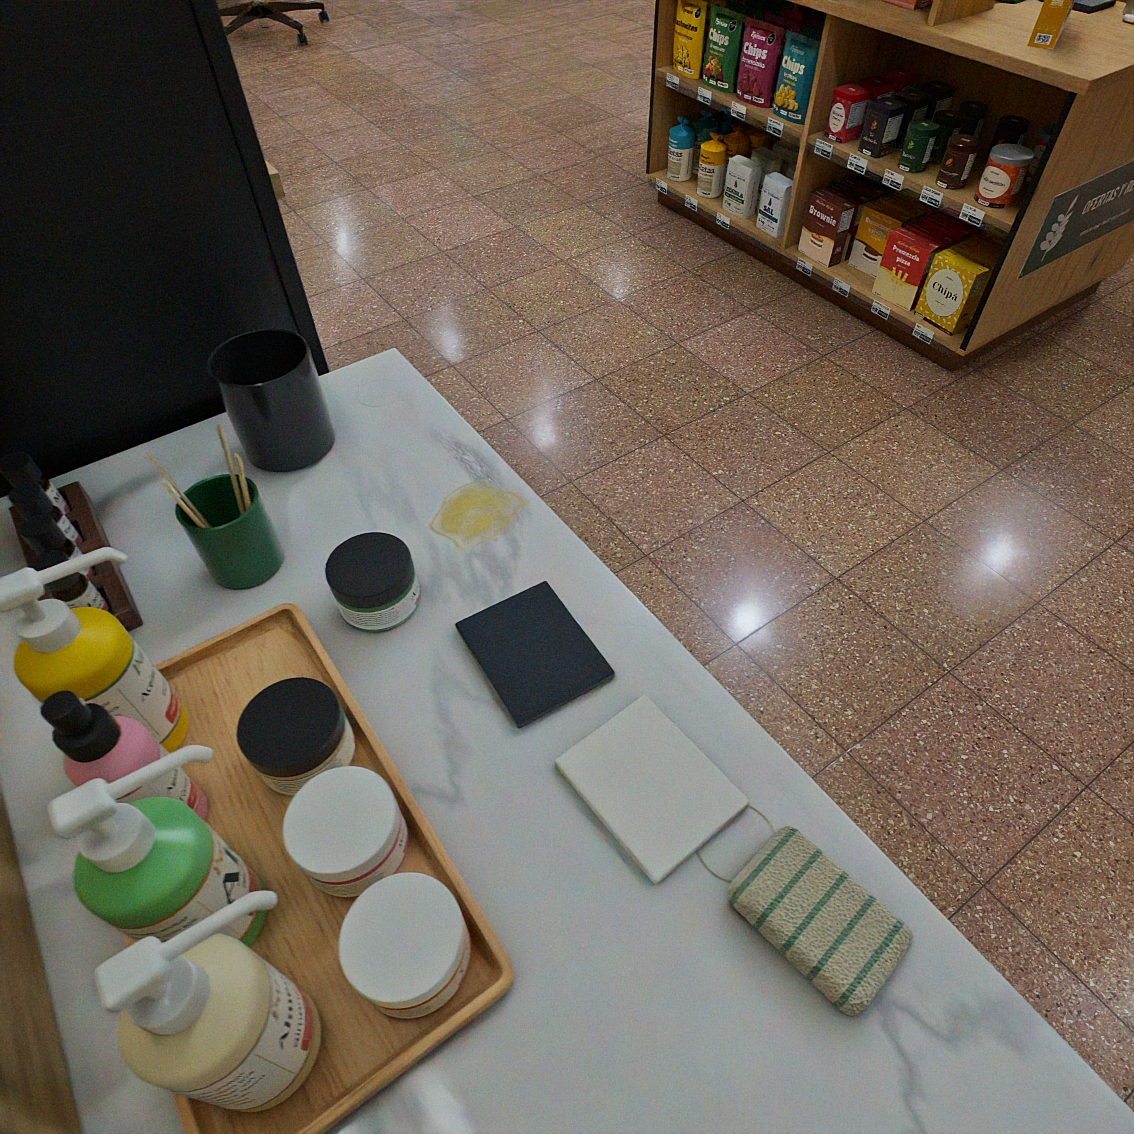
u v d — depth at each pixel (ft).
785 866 1.464
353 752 1.667
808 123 7.433
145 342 2.257
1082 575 5.878
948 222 7.456
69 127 1.846
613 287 8.602
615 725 1.708
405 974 1.265
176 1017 0.981
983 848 4.556
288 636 1.888
